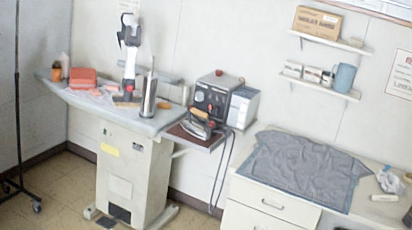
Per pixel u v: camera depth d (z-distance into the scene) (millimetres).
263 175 1966
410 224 1710
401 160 2281
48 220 2657
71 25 3127
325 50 2308
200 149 2153
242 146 2756
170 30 2736
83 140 3448
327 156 2273
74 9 3065
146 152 2399
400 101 2188
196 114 2271
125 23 2468
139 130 2309
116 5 2870
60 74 2624
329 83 2239
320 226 2665
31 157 3165
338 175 2081
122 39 2618
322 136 2475
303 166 2116
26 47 2757
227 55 2604
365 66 2226
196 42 2676
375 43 2160
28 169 3164
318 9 2200
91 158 3464
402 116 2207
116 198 2643
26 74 2843
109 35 2983
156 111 2453
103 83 2742
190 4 2610
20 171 2638
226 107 2399
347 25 2204
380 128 2289
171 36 2747
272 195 1984
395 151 2284
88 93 2537
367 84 2252
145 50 2877
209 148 2123
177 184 3114
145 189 2496
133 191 2549
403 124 2217
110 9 2908
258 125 2654
